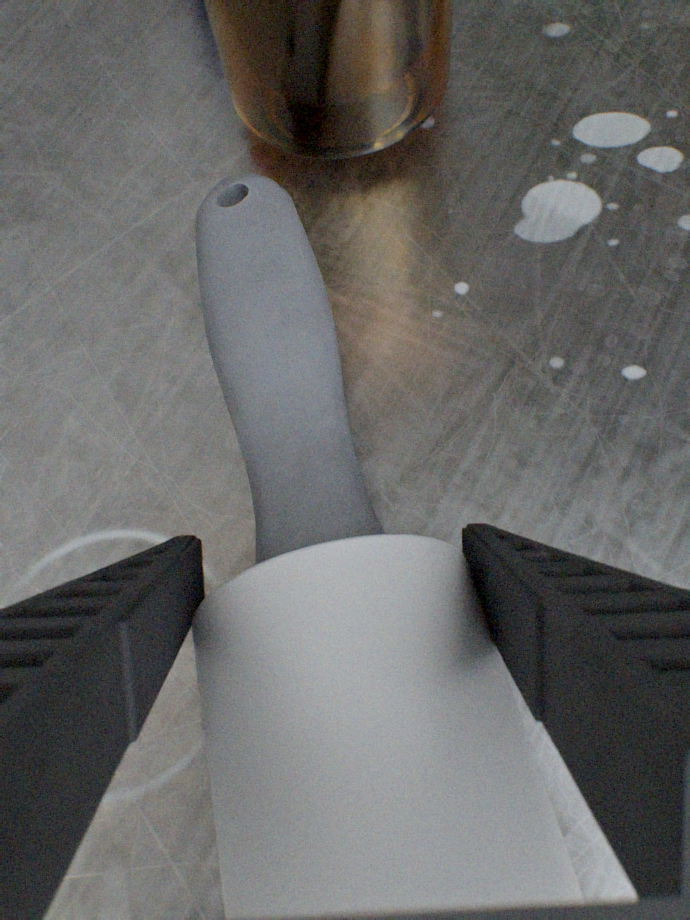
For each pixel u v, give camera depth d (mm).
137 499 173
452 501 166
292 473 136
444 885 86
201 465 174
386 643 102
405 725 96
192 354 186
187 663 157
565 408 172
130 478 175
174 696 155
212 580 164
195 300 193
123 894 141
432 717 97
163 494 172
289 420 142
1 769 57
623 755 66
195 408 180
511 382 176
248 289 160
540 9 223
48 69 231
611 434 169
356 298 189
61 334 192
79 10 240
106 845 145
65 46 234
